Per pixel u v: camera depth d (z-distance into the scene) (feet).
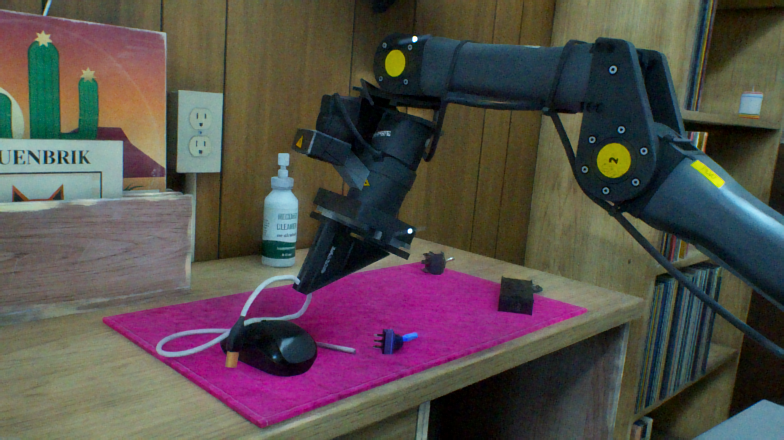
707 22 4.705
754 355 6.891
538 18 5.046
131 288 2.577
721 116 5.197
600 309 3.051
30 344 2.131
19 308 2.297
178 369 2.008
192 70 3.122
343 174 2.174
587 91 1.660
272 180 3.291
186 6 3.042
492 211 5.088
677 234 1.607
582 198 5.115
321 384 1.977
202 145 3.094
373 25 3.874
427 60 2.026
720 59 6.702
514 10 4.813
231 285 2.957
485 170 4.925
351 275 3.239
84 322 2.362
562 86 1.752
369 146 2.102
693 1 4.434
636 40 4.726
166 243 2.647
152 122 2.674
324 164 3.805
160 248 2.633
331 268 2.192
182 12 3.034
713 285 5.736
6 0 2.529
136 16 2.889
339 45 3.721
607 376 3.406
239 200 3.442
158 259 2.636
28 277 2.299
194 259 3.318
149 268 2.615
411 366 2.169
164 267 2.661
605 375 3.414
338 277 2.188
